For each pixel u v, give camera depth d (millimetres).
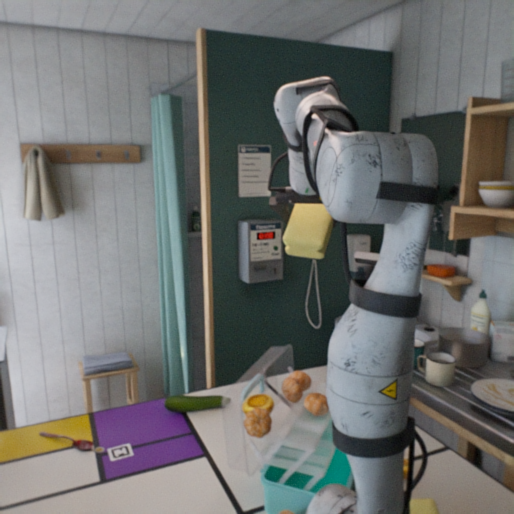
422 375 1527
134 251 2867
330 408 513
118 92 2663
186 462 1169
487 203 1632
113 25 2449
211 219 1993
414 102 2132
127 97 2688
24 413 2767
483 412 1298
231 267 2074
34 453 1212
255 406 1025
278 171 2085
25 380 2735
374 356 468
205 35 1841
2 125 2454
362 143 438
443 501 1025
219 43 1871
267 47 1958
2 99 2433
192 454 1202
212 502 1028
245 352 2184
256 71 1957
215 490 1066
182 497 1044
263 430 951
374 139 443
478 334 1676
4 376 1933
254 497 1043
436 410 1372
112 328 2896
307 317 2265
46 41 2469
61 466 1157
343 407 490
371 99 2222
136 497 1046
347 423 490
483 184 1618
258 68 1959
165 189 2636
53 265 2685
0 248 2555
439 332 1683
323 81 700
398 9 2169
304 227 955
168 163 2516
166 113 2471
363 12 2277
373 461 486
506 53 1703
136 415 1395
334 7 2203
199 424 1343
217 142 1942
